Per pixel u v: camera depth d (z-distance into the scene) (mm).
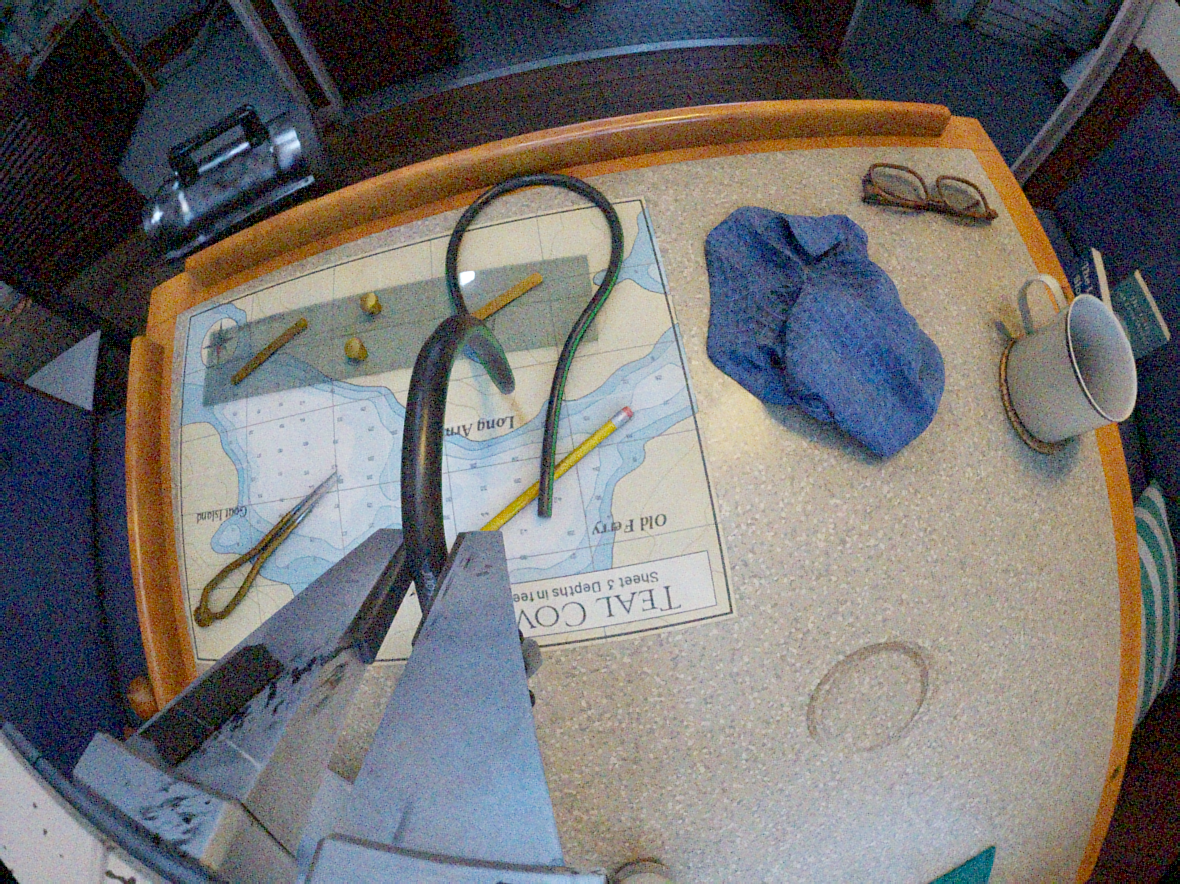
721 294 332
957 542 291
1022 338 299
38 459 476
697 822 262
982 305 326
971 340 320
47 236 1071
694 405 320
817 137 364
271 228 336
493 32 1388
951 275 332
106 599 566
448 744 53
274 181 983
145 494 307
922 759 259
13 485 414
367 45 1175
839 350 288
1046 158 673
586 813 268
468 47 1375
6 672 293
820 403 286
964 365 316
